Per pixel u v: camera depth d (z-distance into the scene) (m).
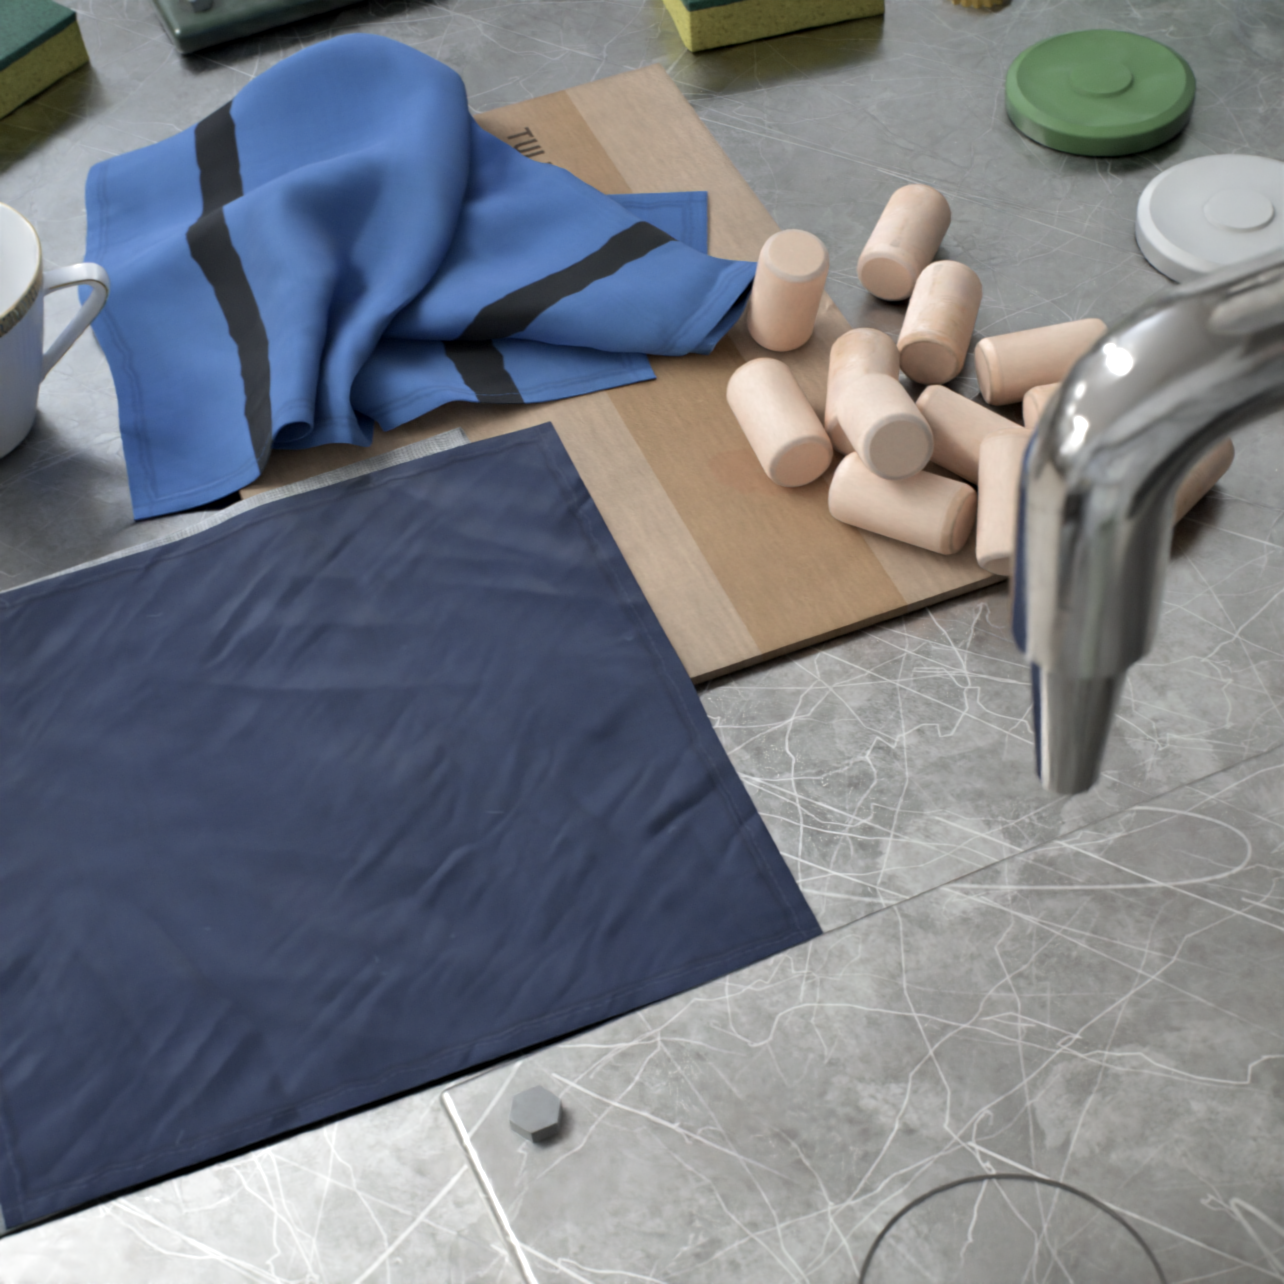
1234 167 0.854
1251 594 0.730
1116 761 0.690
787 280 0.776
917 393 0.801
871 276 0.825
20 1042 0.648
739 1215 0.590
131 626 0.750
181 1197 0.616
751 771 0.697
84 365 0.839
